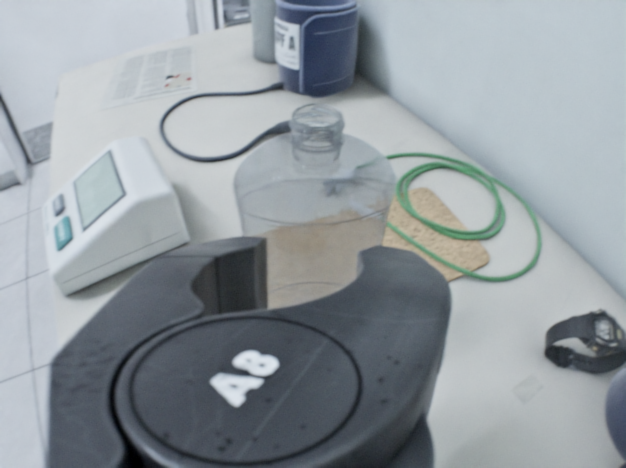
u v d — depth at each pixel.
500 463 0.243
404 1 0.495
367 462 0.051
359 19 0.602
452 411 0.275
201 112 0.564
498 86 0.419
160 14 1.574
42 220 1.458
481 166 0.493
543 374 0.292
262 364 0.064
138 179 0.337
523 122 0.406
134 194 0.321
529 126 0.401
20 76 1.427
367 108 0.578
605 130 0.314
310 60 0.531
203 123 0.543
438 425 0.268
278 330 0.074
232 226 0.405
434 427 0.267
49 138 1.700
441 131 0.538
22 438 0.855
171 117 0.556
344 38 0.535
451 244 0.389
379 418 0.052
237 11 2.026
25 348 1.052
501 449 0.251
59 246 0.315
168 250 0.381
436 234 0.398
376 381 0.060
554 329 0.284
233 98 0.594
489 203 0.439
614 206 0.331
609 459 0.235
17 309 1.151
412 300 0.087
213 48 0.750
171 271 0.098
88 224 0.321
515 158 0.436
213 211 0.420
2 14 1.237
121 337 0.068
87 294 0.339
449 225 0.407
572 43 0.310
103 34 1.508
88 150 0.501
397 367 0.064
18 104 1.503
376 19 0.565
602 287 0.354
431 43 0.487
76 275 0.323
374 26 0.576
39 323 1.123
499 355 0.307
